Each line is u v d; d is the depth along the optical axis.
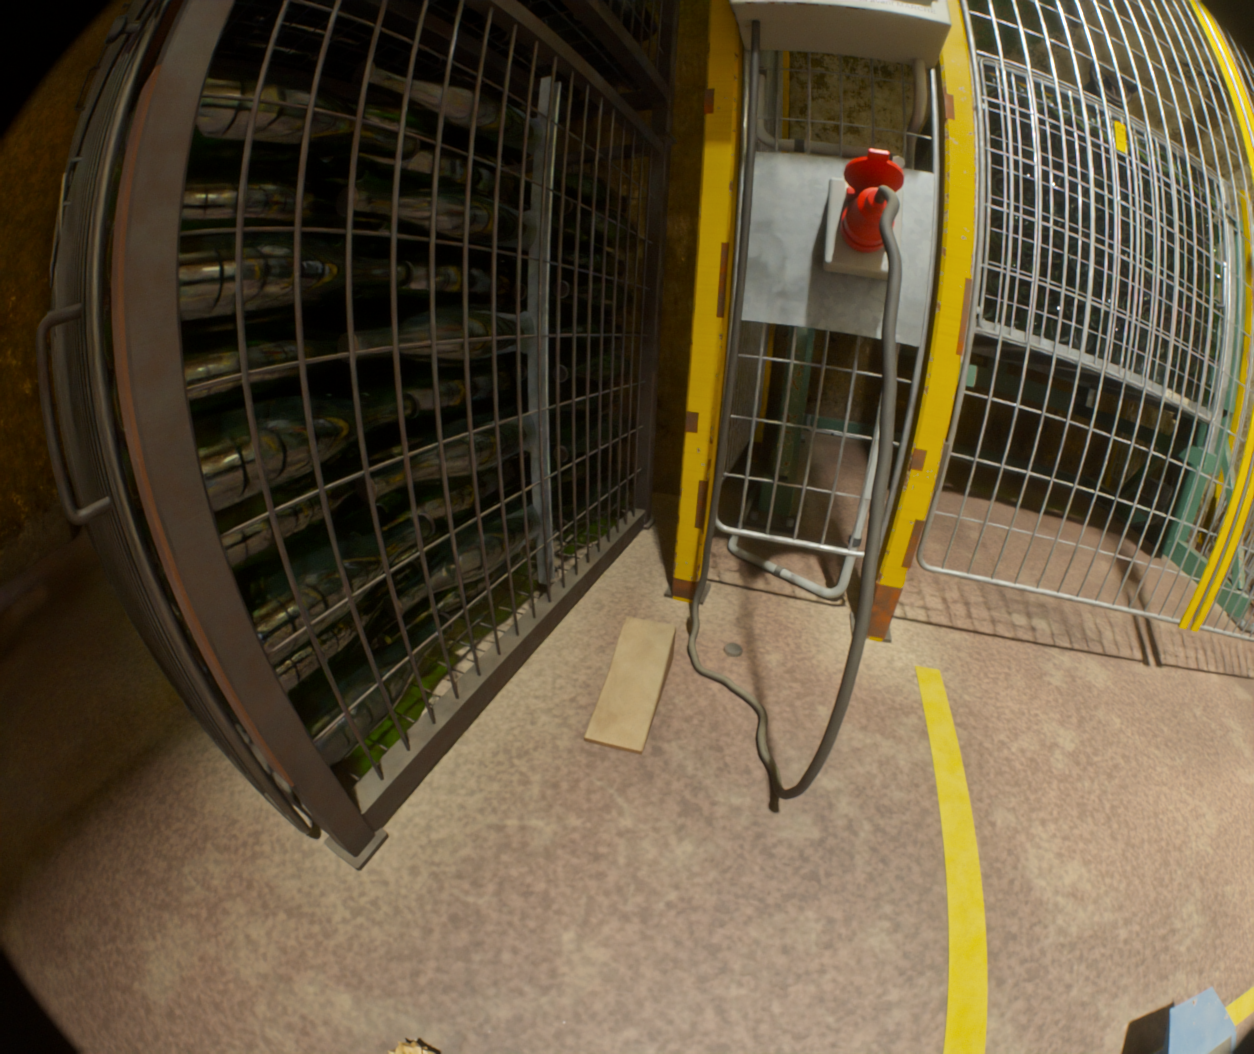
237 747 0.271
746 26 0.362
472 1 0.229
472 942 0.308
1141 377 0.807
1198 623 0.504
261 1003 0.167
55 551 0.752
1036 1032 0.157
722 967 0.306
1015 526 1.388
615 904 0.366
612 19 0.420
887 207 0.297
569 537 1.106
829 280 0.575
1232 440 0.889
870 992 0.263
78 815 0.201
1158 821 0.321
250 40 0.203
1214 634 0.710
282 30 0.224
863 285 0.562
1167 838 0.288
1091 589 0.972
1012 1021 0.182
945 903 0.336
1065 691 0.619
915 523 0.670
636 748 0.547
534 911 0.350
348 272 0.277
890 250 0.300
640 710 0.590
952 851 0.393
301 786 0.294
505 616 0.799
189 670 0.230
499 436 0.540
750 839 0.440
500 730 0.565
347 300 0.287
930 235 0.493
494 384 0.508
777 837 0.441
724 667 0.711
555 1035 0.236
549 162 0.506
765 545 1.122
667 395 1.283
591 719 0.579
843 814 0.464
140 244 0.106
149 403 0.150
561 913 0.352
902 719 0.602
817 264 0.571
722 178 0.542
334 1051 0.159
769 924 0.346
